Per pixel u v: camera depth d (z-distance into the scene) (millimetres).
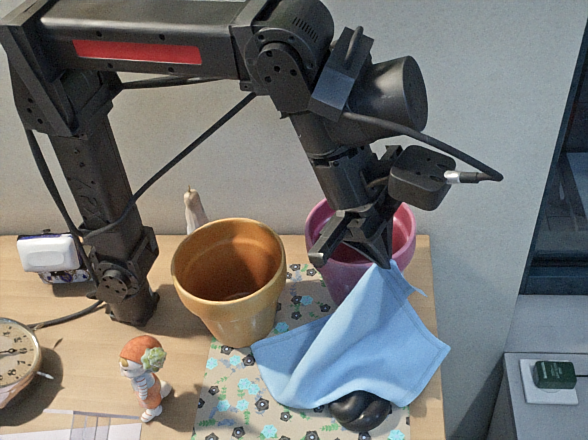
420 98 527
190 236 807
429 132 818
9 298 940
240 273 868
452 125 807
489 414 1314
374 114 509
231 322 767
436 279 1024
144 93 815
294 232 976
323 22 510
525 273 1186
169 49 529
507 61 736
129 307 851
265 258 831
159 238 995
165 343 855
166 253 971
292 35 480
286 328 851
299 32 482
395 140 832
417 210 918
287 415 763
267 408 772
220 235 833
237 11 517
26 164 925
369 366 769
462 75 754
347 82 500
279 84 506
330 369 765
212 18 514
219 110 824
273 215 953
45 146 896
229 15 514
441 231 945
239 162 884
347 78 499
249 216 960
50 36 555
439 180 528
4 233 1042
